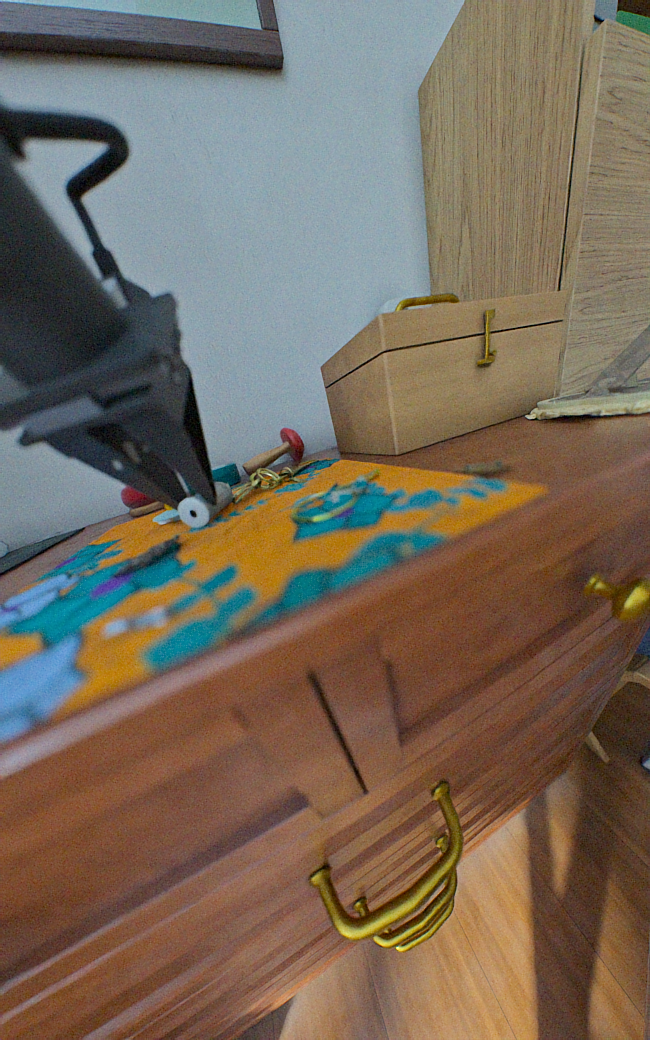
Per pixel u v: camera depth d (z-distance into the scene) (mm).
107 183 283
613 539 184
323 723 115
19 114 78
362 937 159
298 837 153
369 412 279
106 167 115
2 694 74
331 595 82
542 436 196
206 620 84
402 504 135
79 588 143
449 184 367
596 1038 311
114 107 264
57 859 96
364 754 141
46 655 88
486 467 153
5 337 86
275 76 299
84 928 116
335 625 78
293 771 121
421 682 149
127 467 149
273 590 91
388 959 408
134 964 149
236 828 135
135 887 122
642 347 215
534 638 192
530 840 488
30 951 111
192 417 174
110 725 62
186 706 69
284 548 122
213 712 73
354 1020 366
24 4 212
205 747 93
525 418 287
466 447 224
